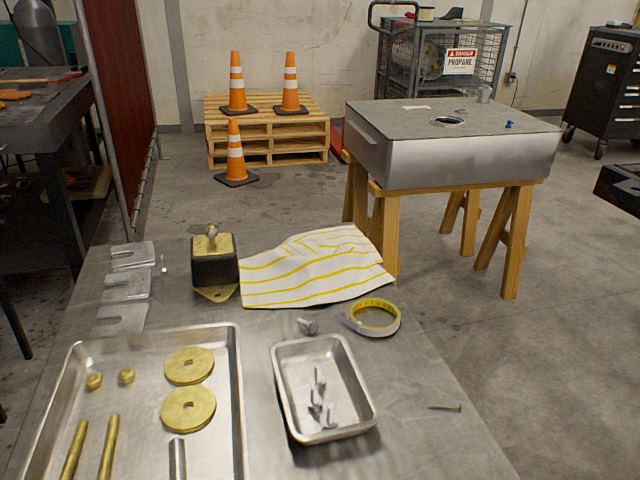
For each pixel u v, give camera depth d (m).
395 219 1.870
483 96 2.160
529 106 5.089
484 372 1.760
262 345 0.656
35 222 2.197
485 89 2.137
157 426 0.529
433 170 1.752
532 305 2.135
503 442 1.494
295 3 3.988
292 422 0.509
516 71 4.833
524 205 2.002
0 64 2.865
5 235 2.083
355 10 4.137
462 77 4.136
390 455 0.509
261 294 0.755
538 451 1.469
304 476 0.485
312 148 3.605
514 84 4.905
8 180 2.625
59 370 0.560
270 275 0.791
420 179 1.759
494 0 4.395
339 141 3.964
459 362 1.803
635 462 1.443
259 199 3.071
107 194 2.494
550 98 5.102
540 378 1.741
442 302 2.138
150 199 3.027
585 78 3.985
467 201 2.392
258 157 3.783
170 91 4.107
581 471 1.412
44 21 2.537
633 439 1.517
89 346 0.610
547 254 2.543
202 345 0.643
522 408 1.616
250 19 3.967
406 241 2.629
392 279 0.803
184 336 0.634
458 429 0.541
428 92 4.418
